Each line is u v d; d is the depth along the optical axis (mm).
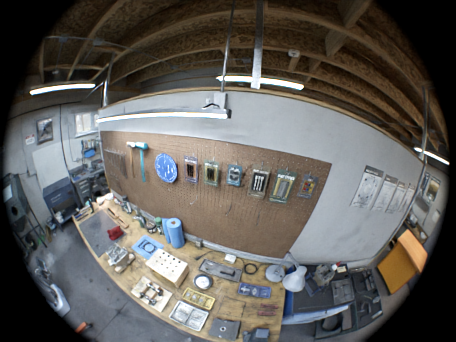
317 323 404
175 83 2637
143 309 637
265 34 927
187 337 447
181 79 2562
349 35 285
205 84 2461
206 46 1144
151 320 533
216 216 822
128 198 1180
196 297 546
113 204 1217
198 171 751
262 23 408
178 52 1253
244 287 642
